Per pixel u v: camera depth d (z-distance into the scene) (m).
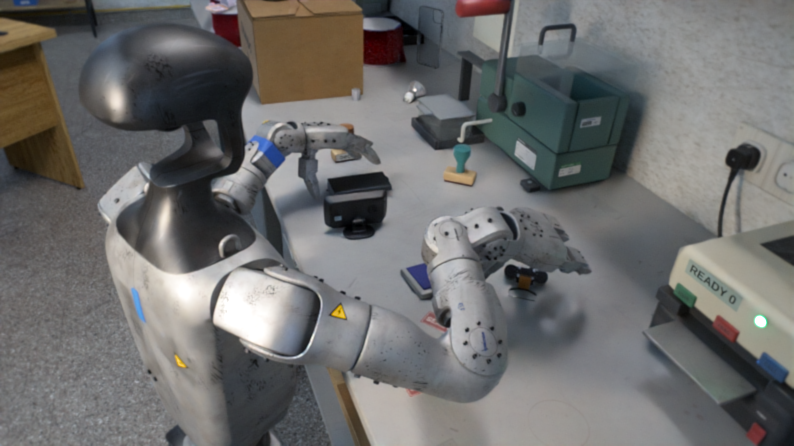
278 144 0.944
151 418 1.743
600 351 0.777
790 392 0.608
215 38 0.512
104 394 1.812
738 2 0.902
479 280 0.613
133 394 1.815
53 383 1.844
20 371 1.881
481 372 0.547
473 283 0.601
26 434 1.690
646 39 1.082
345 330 0.520
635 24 1.100
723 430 0.679
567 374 0.743
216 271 0.538
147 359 0.683
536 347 0.780
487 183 1.144
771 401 0.628
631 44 1.118
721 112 0.963
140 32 0.480
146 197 0.570
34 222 2.575
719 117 0.968
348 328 0.520
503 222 0.664
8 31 2.366
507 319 0.824
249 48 1.483
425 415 0.684
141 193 0.651
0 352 1.945
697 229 1.028
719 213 0.928
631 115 1.151
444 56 1.790
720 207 0.929
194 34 0.497
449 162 1.213
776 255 0.686
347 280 0.886
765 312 0.616
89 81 0.472
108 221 0.674
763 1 0.866
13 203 2.697
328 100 1.474
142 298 0.579
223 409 0.606
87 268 2.320
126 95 0.459
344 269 0.908
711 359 0.669
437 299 0.606
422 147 1.268
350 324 0.522
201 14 2.108
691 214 1.058
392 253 0.946
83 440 1.677
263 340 0.512
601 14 1.178
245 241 0.572
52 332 2.026
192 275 0.535
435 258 0.632
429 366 0.537
